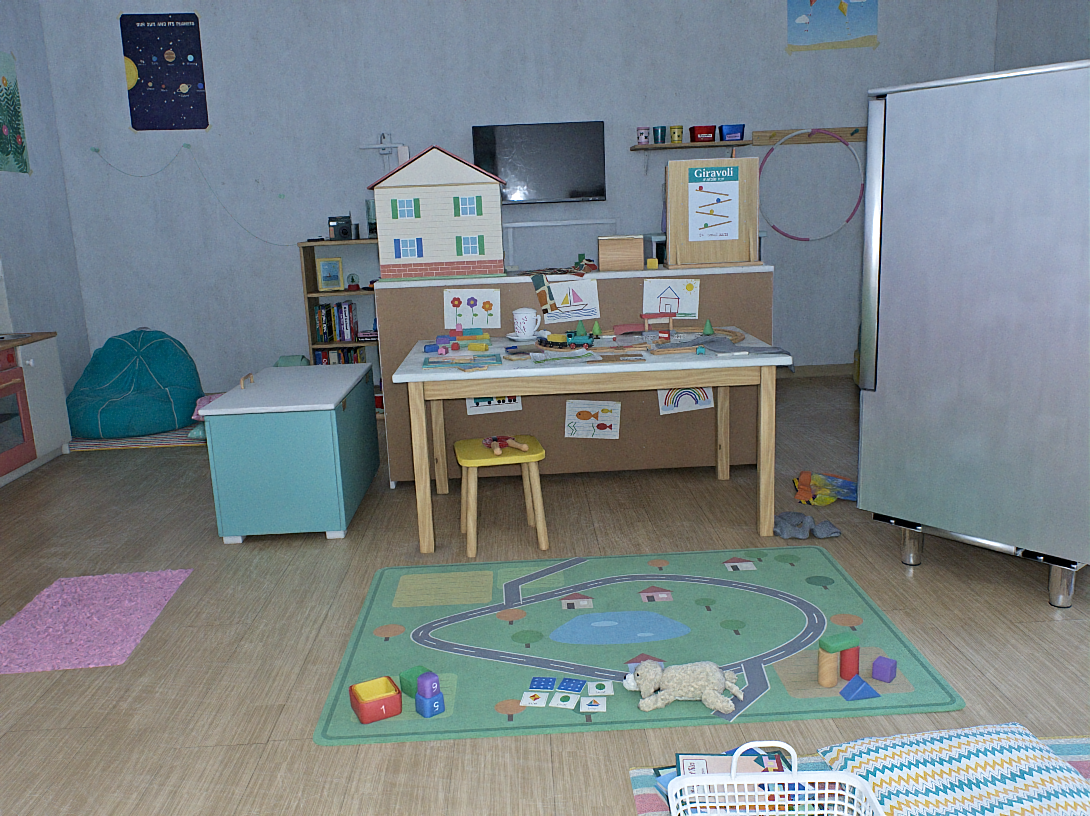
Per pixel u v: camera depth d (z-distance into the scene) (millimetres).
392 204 3412
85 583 2771
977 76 2254
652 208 5281
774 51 5122
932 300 2436
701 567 2701
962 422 2430
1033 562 2648
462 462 2813
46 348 4200
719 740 1839
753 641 2236
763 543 2881
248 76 5059
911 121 2399
